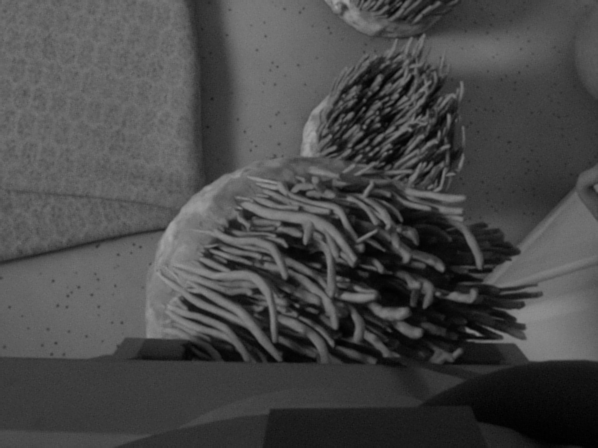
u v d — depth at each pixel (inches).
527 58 22.78
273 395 4.13
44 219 17.79
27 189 17.54
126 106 18.51
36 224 17.71
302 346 8.28
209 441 2.28
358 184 8.44
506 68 22.50
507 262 20.55
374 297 7.56
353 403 3.96
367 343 8.19
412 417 2.33
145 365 6.22
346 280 8.01
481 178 21.58
